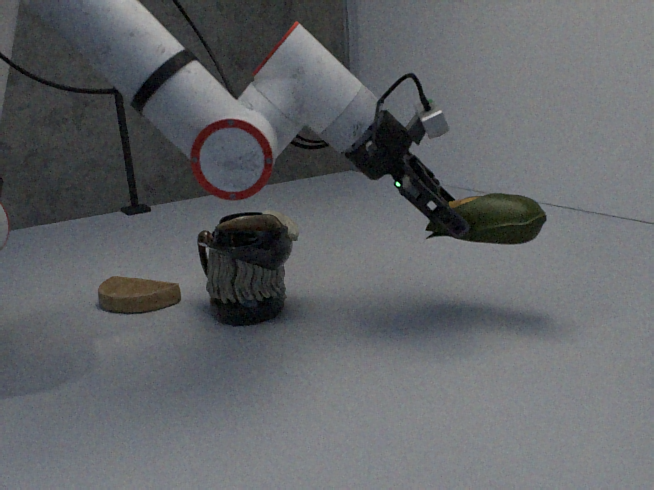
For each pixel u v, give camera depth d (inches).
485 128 57.54
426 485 19.46
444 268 39.04
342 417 23.45
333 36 86.31
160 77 22.17
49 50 77.90
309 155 99.10
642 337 28.32
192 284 38.96
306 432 22.64
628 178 46.71
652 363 25.98
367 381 25.95
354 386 25.62
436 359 27.46
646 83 44.07
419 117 27.39
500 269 38.24
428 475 19.92
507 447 21.08
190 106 22.61
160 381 27.02
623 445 20.80
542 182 53.41
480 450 21.01
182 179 90.79
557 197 52.43
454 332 30.00
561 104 50.23
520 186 55.51
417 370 26.60
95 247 48.71
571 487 18.98
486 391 24.63
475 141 58.93
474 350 28.07
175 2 31.80
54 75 78.83
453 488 19.25
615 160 47.29
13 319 35.06
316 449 21.61
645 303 31.97
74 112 81.04
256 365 27.93
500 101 55.41
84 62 80.34
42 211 81.65
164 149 88.40
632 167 46.26
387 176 70.35
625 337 28.42
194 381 26.84
